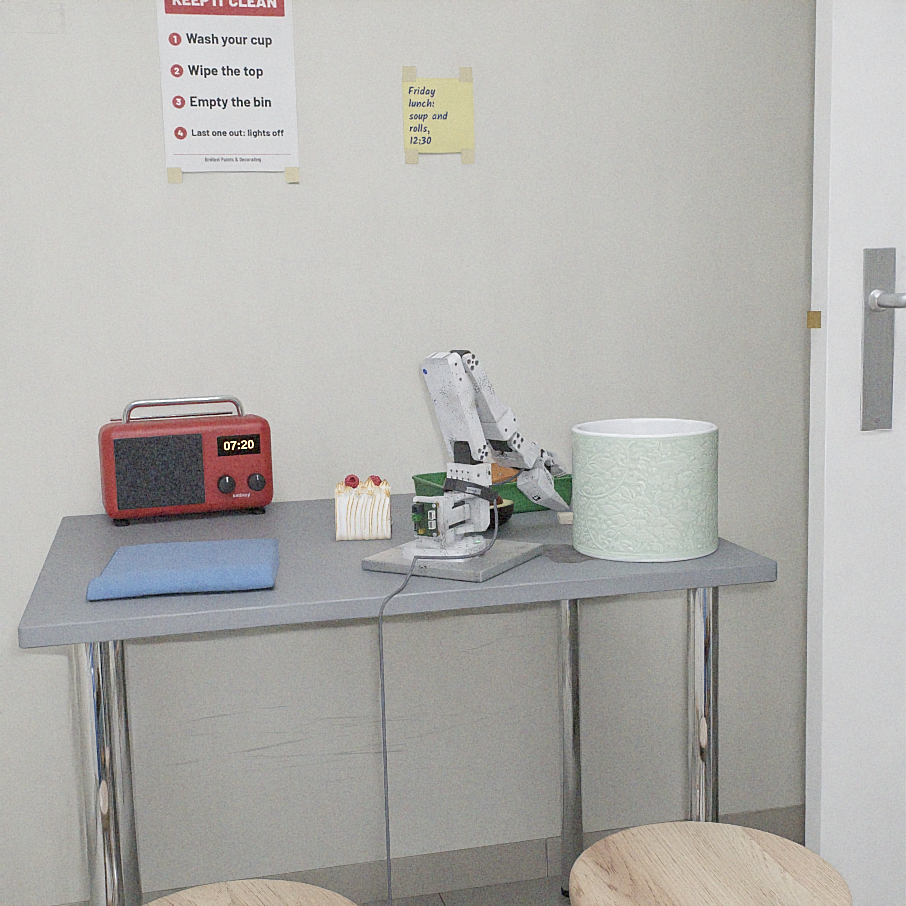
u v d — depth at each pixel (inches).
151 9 75.38
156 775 81.48
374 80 79.00
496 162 81.50
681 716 89.87
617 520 60.69
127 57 75.41
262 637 81.94
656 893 50.57
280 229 78.82
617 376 85.38
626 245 84.32
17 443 76.79
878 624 57.92
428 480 78.27
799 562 90.49
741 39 84.33
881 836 59.42
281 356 79.86
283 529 71.56
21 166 74.81
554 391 84.46
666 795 90.40
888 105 54.66
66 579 60.56
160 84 76.05
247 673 82.01
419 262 81.16
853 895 59.55
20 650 78.43
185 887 82.75
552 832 88.66
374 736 84.63
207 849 82.92
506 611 85.70
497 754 86.91
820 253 55.75
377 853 85.77
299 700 83.08
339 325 80.47
